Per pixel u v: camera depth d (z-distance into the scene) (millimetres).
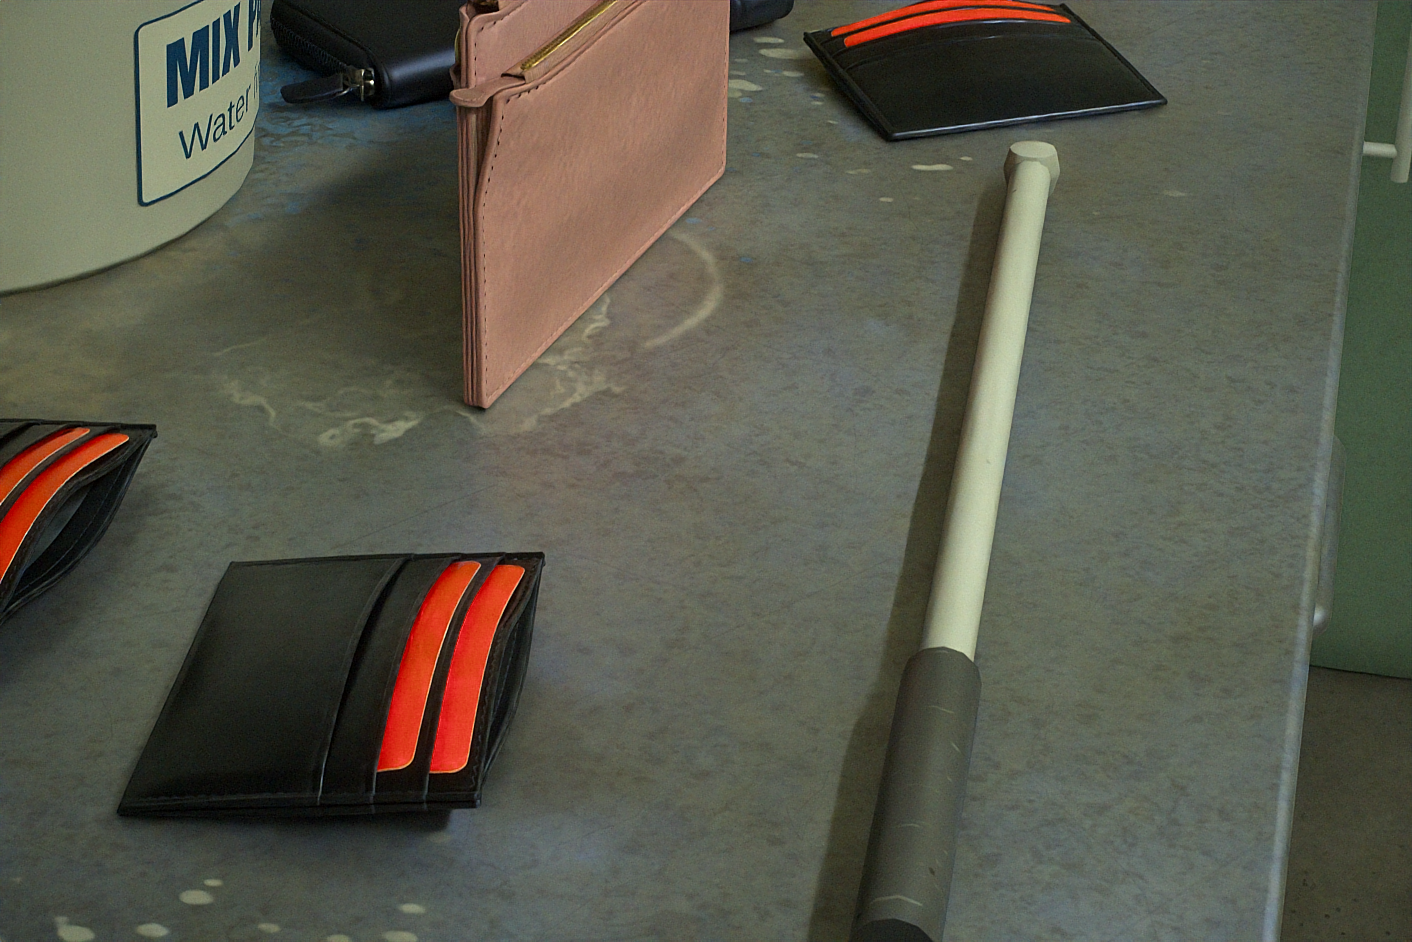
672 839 607
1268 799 624
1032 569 707
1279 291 852
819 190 911
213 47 846
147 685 654
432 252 864
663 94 830
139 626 676
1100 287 852
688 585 698
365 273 850
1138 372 803
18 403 773
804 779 627
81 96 809
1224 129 964
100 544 709
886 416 777
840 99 980
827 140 948
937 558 691
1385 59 2073
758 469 749
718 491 739
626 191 825
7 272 823
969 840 608
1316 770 2190
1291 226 894
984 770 631
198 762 614
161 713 637
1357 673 2312
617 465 750
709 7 847
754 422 772
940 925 564
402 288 841
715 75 871
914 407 782
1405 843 2110
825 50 992
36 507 685
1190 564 711
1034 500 738
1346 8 1073
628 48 792
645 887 592
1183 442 767
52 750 631
